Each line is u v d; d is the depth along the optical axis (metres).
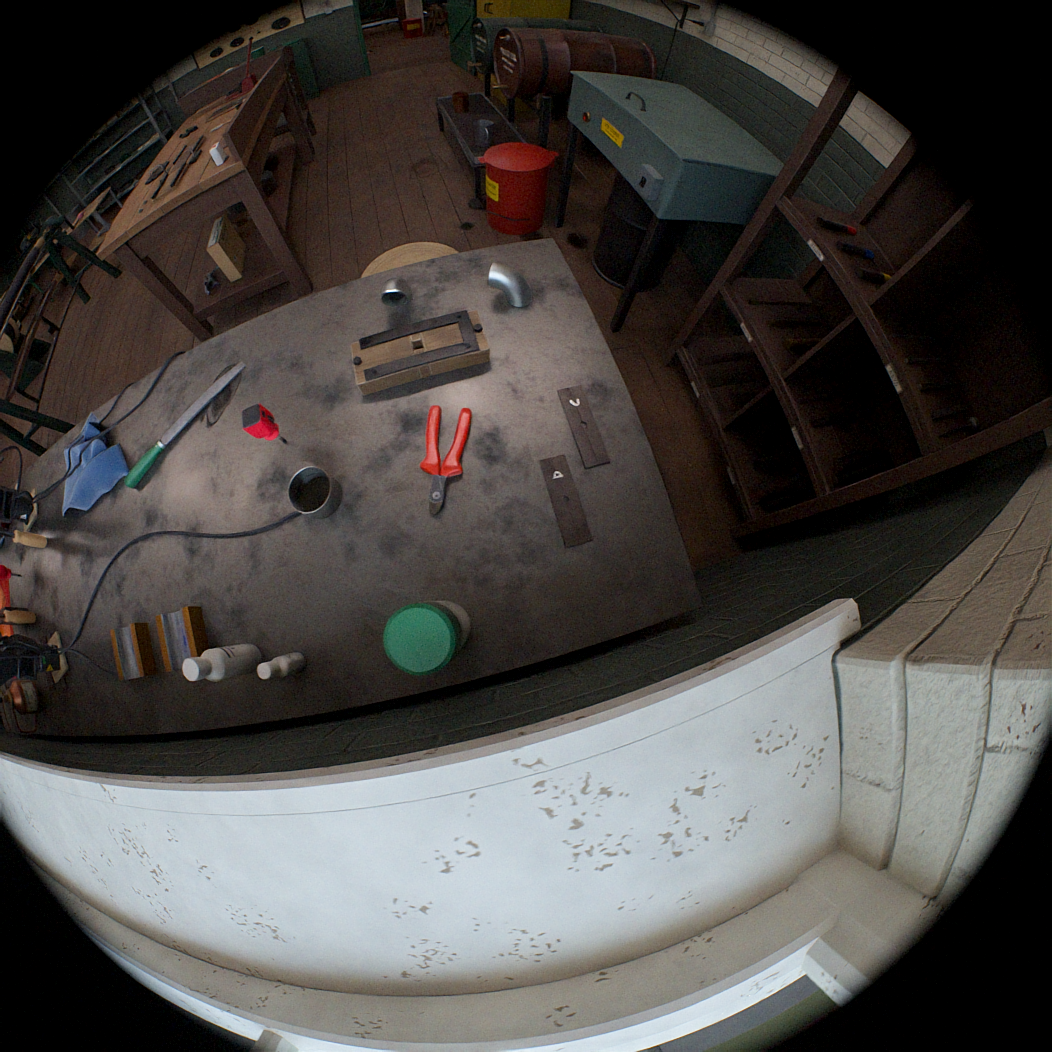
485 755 0.224
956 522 0.363
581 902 0.206
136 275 0.991
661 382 1.572
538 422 0.573
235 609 0.522
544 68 0.955
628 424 0.576
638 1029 0.117
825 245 0.600
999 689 0.083
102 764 0.338
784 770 0.222
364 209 1.730
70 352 1.611
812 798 0.217
